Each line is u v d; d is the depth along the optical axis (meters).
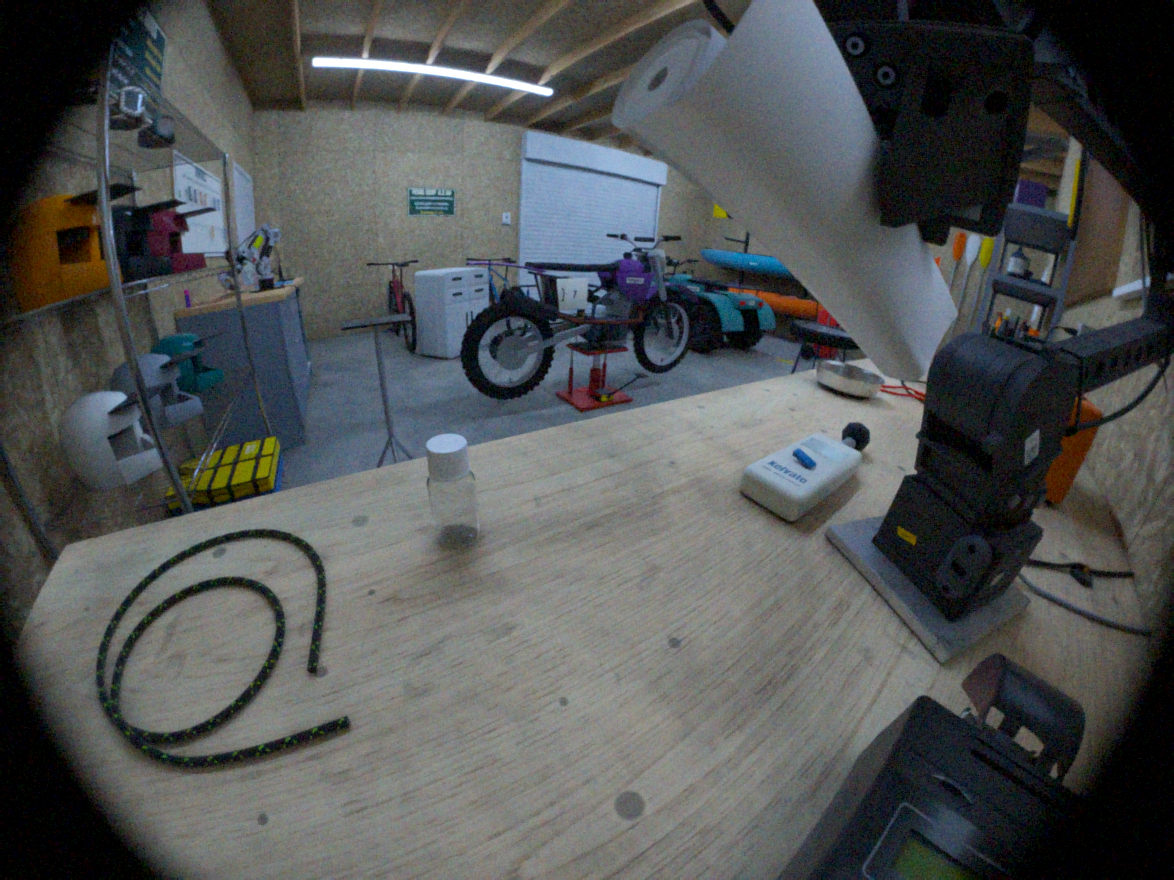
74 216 0.391
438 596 0.234
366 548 0.264
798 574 0.266
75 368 0.655
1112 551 0.248
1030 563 0.253
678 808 0.131
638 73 0.070
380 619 0.211
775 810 0.126
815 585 0.256
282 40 1.930
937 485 0.229
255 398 1.848
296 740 0.132
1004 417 0.153
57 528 0.505
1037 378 0.138
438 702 0.171
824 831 0.096
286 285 2.234
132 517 0.882
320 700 0.158
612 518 0.321
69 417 0.513
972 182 0.065
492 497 0.336
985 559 0.176
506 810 0.128
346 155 3.839
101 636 0.138
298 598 0.213
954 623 0.199
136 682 0.126
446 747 0.150
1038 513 0.331
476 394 3.004
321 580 0.224
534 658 0.201
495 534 0.294
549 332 2.548
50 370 0.538
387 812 0.118
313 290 4.318
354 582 0.234
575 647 0.210
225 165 1.107
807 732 0.159
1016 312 3.438
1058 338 1.202
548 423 2.603
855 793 0.101
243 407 1.820
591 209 6.083
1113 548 0.253
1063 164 1.955
